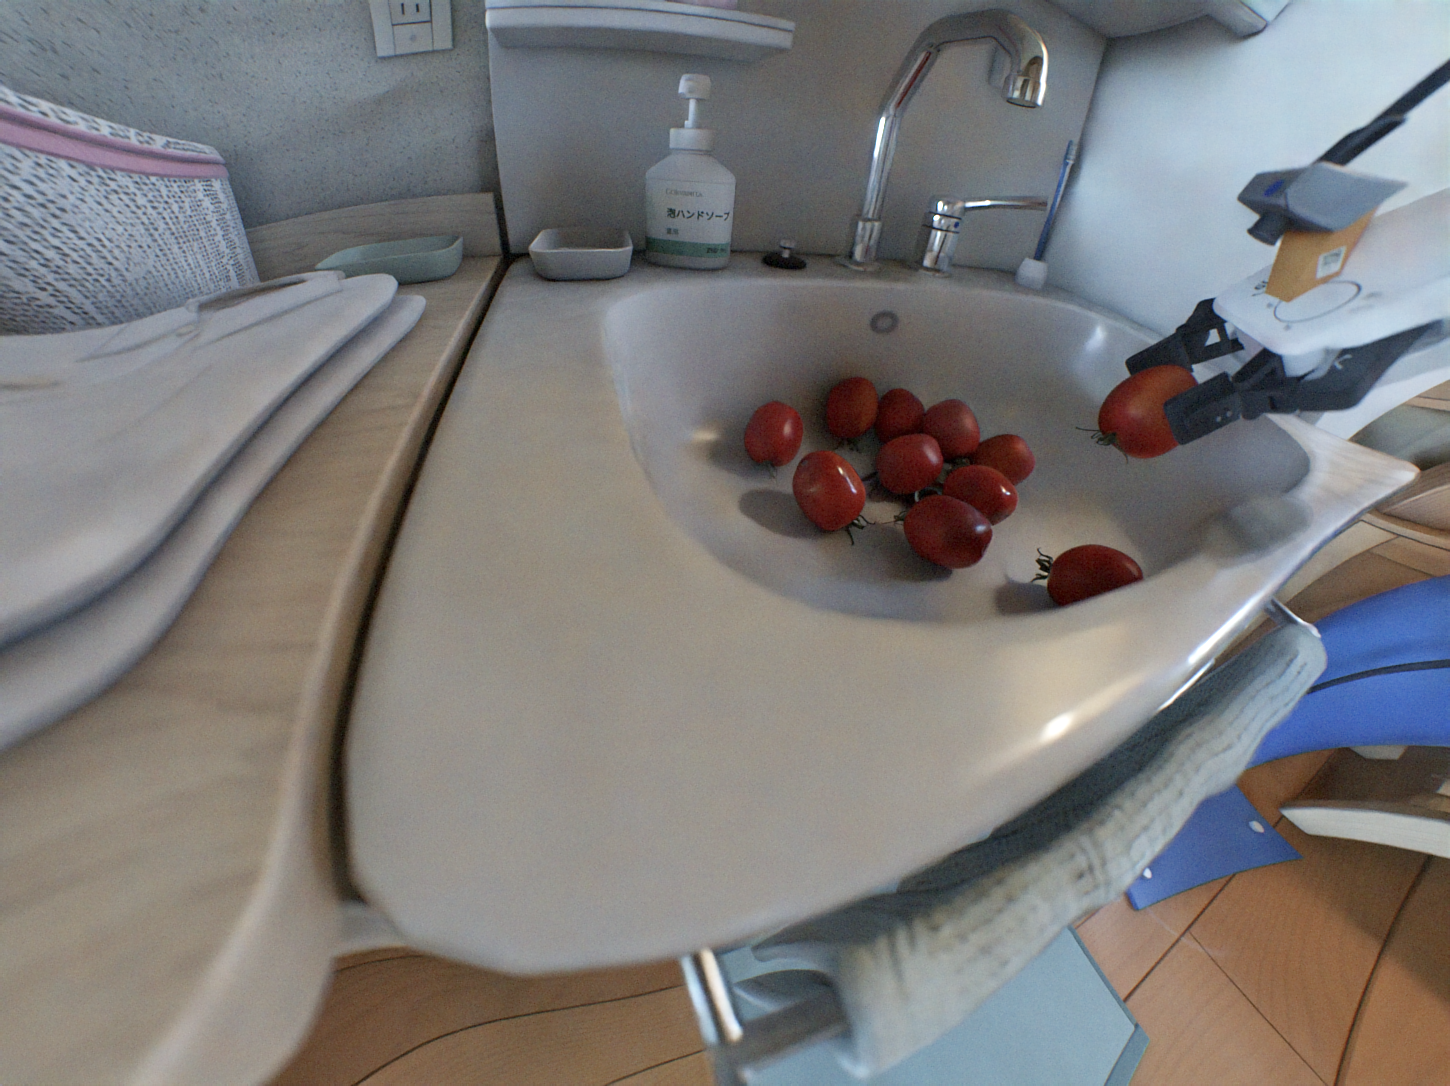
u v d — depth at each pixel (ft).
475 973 1.480
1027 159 1.601
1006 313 1.574
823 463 1.086
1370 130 0.427
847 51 1.206
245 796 0.193
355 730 0.249
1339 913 1.755
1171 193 1.307
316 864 0.200
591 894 0.203
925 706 0.306
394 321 0.708
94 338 0.490
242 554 0.343
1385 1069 1.471
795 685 0.315
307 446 0.485
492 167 1.194
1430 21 0.815
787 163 1.406
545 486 0.465
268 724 0.234
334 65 0.845
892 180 1.538
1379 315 0.426
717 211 1.178
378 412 0.556
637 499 0.464
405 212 1.148
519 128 1.119
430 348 0.730
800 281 1.293
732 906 0.205
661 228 1.219
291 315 0.568
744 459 1.394
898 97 1.138
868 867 0.224
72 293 0.576
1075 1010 1.426
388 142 1.042
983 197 1.395
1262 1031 1.457
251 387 0.389
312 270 1.136
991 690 0.317
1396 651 1.253
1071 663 0.336
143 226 0.602
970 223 1.740
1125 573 0.834
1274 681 0.449
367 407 0.565
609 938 0.186
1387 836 1.789
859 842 0.234
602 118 1.170
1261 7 0.901
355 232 1.125
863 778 0.265
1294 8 0.926
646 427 1.203
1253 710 0.419
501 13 0.748
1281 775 2.248
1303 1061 1.432
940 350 1.593
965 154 1.533
